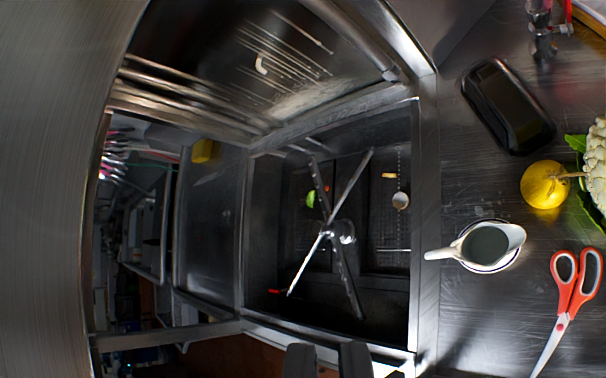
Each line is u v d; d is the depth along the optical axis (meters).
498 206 0.382
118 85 0.361
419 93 0.457
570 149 0.321
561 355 0.320
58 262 0.068
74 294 0.074
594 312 0.299
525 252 0.358
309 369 0.080
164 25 0.271
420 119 0.456
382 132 0.690
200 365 3.056
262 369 2.180
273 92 0.538
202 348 2.977
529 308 0.351
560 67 0.319
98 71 0.072
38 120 0.054
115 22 0.071
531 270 0.353
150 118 0.516
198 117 0.605
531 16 0.259
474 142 0.402
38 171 0.058
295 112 0.641
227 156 0.856
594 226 0.304
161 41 0.304
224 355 2.606
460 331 0.407
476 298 0.396
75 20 0.054
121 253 2.781
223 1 0.262
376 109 0.512
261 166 0.845
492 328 0.379
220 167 0.883
